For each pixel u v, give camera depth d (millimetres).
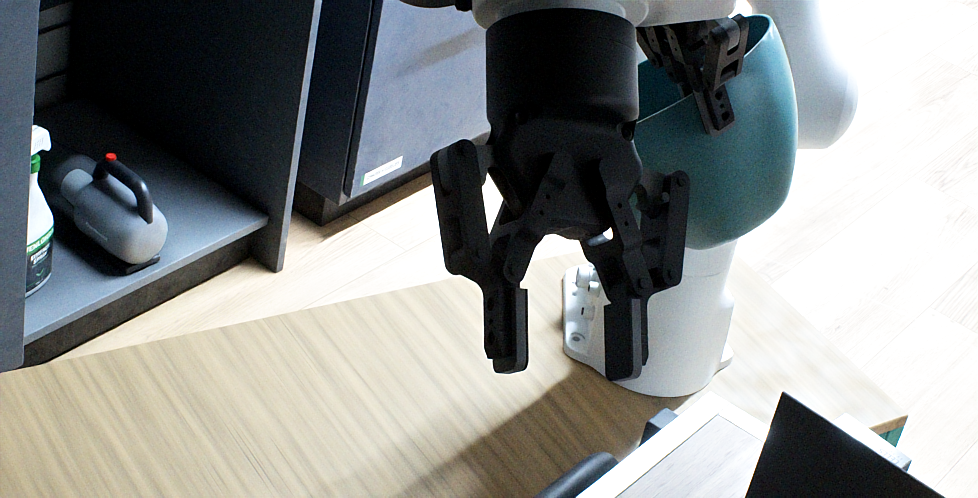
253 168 2918
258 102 2855
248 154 2914
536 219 825
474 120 3253
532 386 1787
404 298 1871
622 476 1423
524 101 833
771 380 1872
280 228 2928
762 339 1932
